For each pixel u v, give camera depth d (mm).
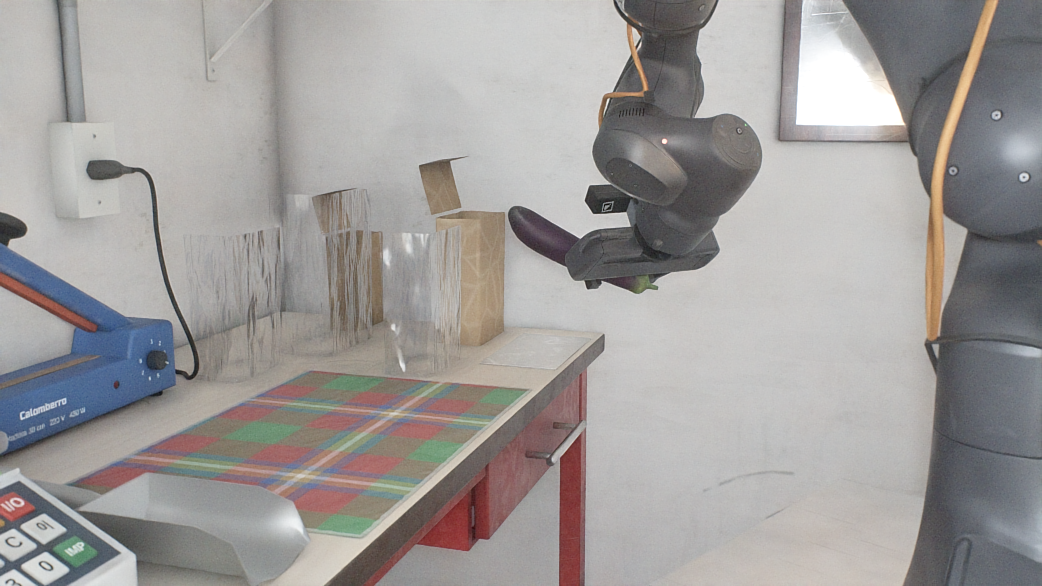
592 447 1698
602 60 1583
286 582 756
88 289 1350
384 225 1744
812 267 1540
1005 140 559
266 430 1110
